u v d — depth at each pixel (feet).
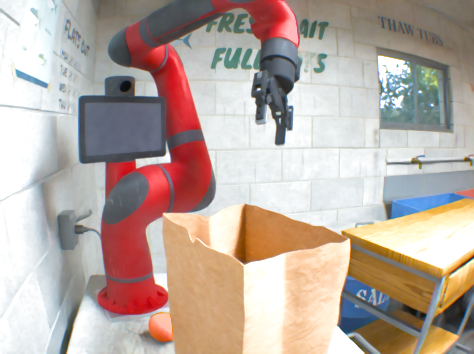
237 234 2.078
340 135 7.318
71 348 2.115
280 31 2.375
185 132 3.102
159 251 6.747
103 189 6.393
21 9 1.968
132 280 2.818
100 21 5.980
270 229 1.883
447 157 8.184
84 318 2.644
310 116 7.134
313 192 7.324
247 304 1.144
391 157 7.695
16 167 2.320
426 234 3.643
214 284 1.302
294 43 2.395
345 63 7.175
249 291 1.150
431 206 7.777
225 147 6.807
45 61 2.962
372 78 7.364
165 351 2.298
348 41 7.135
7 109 2.108
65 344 2.874
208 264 1.325
